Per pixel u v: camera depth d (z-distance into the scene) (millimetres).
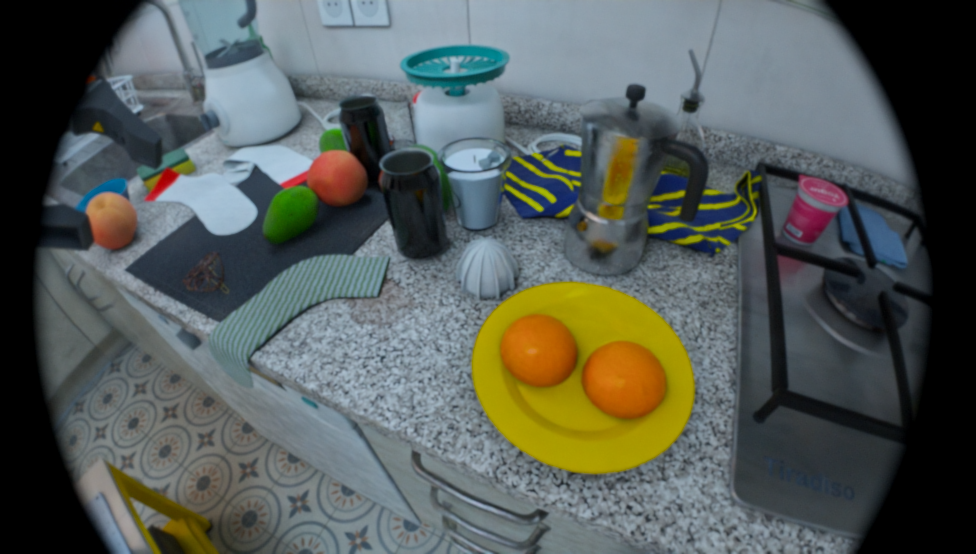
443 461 332
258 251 500
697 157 317
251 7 556
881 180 507
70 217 186
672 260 462
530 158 625
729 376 352
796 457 290
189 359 819
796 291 413
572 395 343
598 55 605
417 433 329
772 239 408
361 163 565
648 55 573
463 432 328
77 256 543
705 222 499
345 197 519
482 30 653
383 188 411
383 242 505
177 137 974
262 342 394
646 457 289
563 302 405
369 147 549
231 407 1098
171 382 1415
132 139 236
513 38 642
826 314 384
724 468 296
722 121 589
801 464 285
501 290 429
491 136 576
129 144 240
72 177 775
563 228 511
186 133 945
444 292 440
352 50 783
